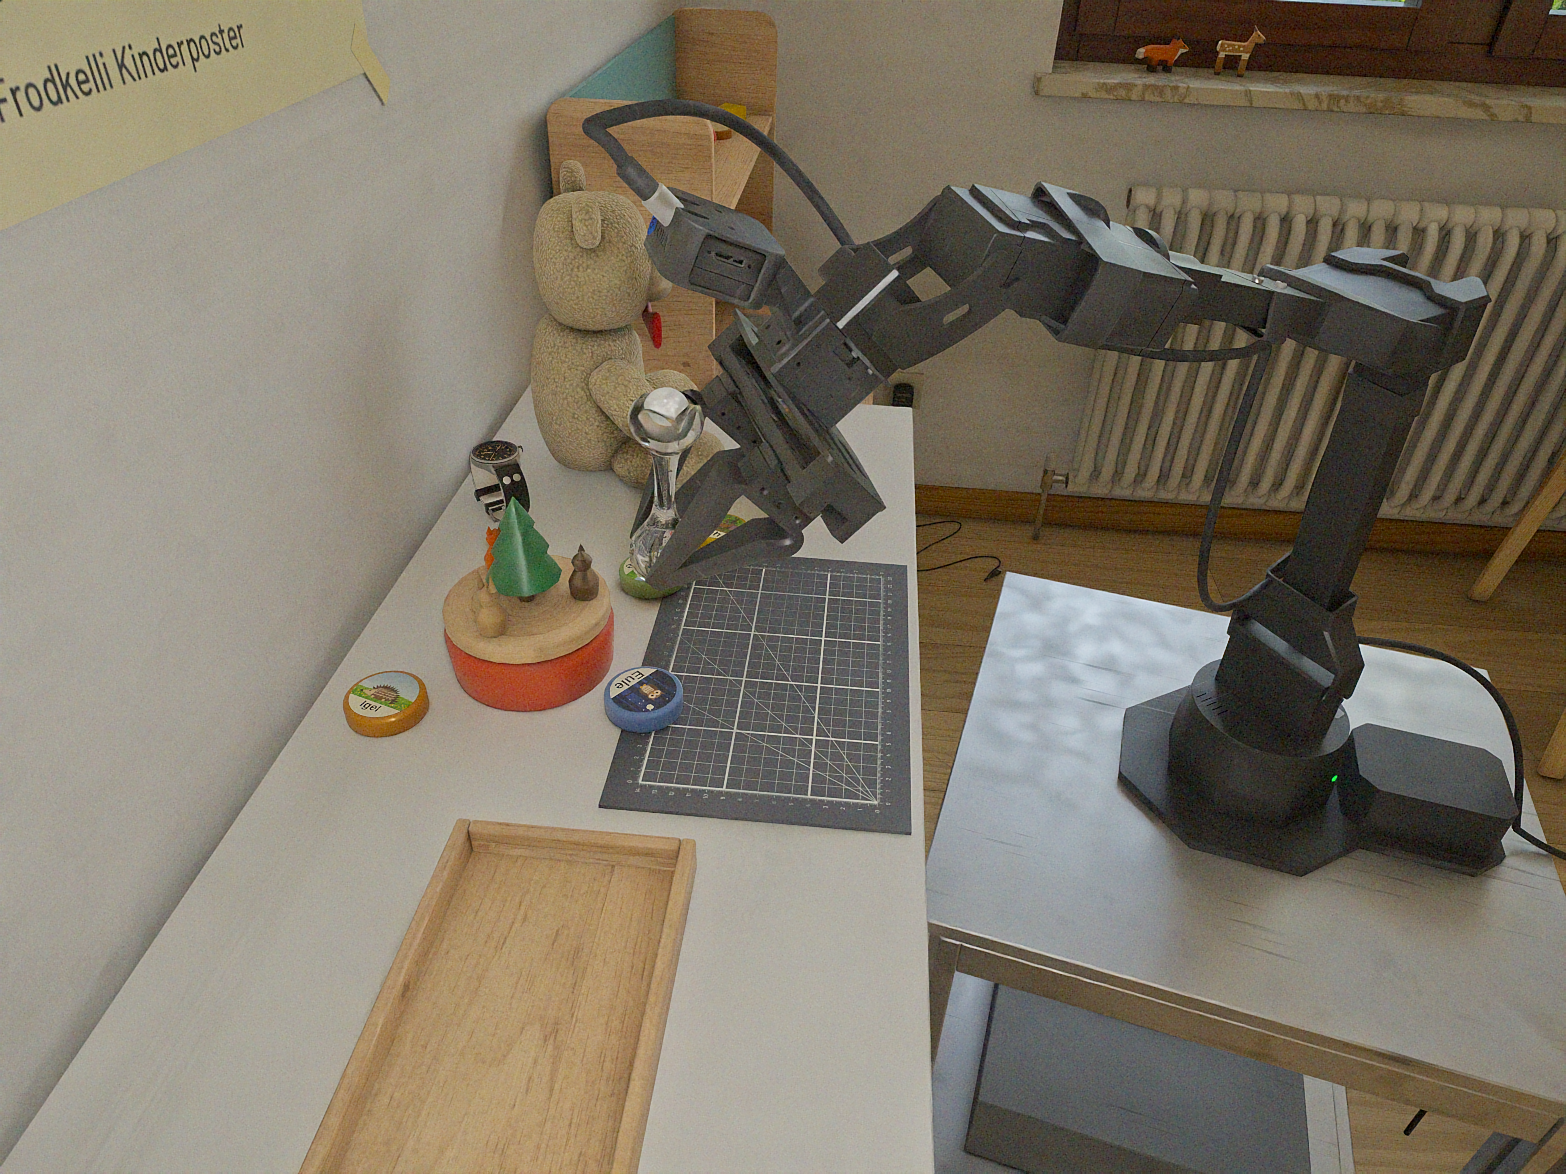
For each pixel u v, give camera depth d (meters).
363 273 0.722
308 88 0.628
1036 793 0.877
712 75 1.652
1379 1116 1.272
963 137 1.911
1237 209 1.849
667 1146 0.448
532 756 0.632
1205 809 0.857
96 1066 0.467
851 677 0.698
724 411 0.507
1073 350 2.130
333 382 0.692
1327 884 0.810
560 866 0.559
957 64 1.842
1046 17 1.789
